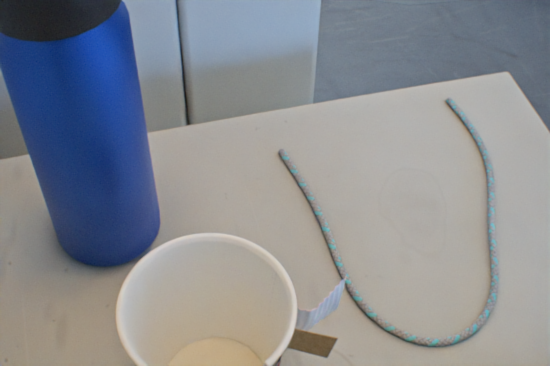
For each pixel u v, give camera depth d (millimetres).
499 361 450
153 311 399
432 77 1756
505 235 513
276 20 654
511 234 513
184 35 642
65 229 458
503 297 480
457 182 543
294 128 574
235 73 689
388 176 545
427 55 1808
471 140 571
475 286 485
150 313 397
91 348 449
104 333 456
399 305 474
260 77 701
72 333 455
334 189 535
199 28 638
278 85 715
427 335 461
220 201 526
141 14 610
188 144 560
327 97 1700
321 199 529
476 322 462
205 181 537
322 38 1838
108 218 446
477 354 453
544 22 1913
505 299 479
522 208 529
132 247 478
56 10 328
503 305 476
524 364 449
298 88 726
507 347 456
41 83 359
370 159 555
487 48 1834
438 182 542
